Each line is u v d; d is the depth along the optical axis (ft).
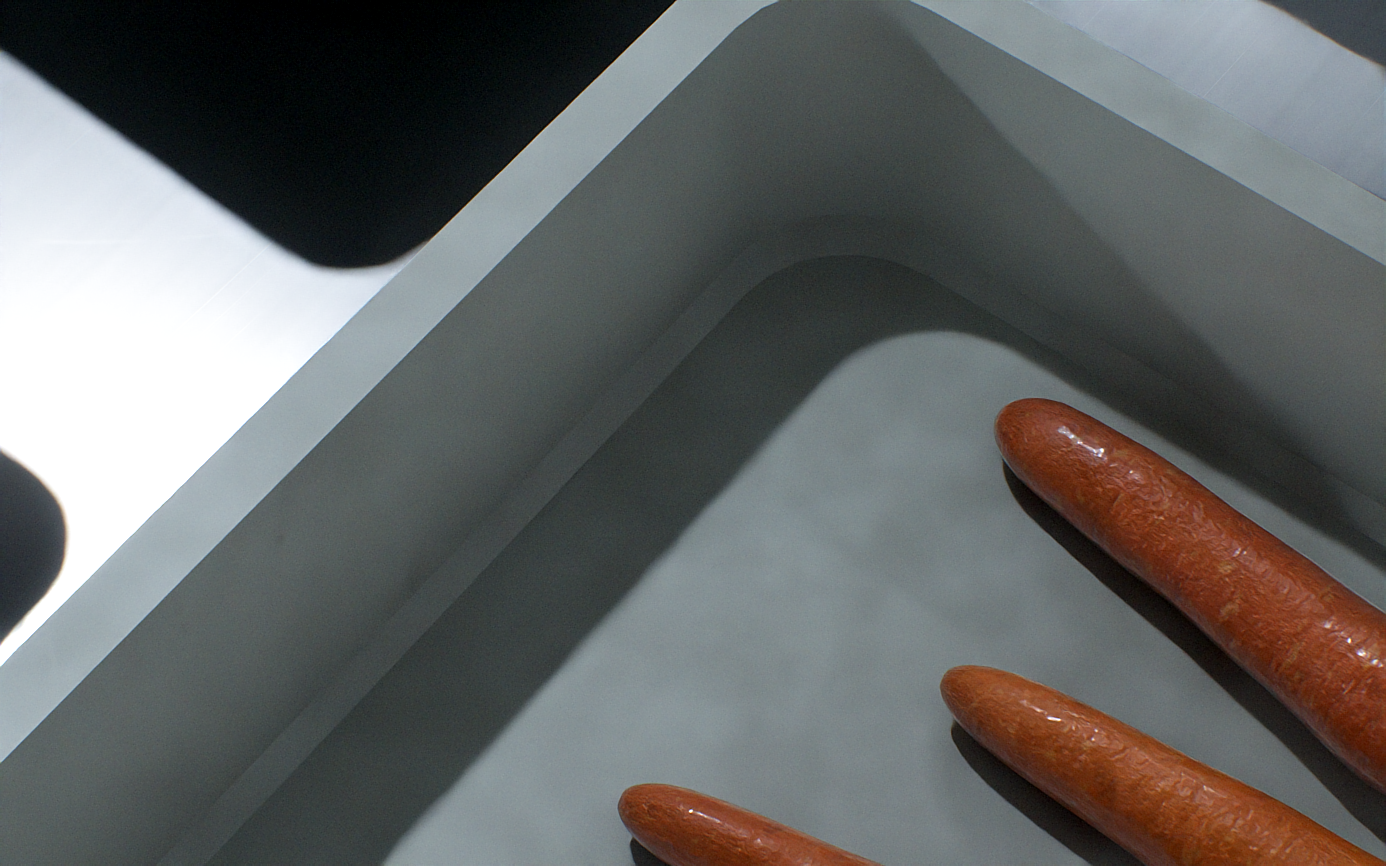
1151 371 1.749
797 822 1.614
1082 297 1.750
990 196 1.748
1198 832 1.551
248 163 1.852
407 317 1.590
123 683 1.506
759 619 1.676
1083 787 1.582
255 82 1.884
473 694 1.652
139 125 1.867
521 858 1.602
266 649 1.587
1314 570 1.631
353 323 1.588
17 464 1.741
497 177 1.636
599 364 1.722
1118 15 1.914
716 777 1.627
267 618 1.577
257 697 1.598
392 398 1.584
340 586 1.616
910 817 1.615
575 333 1.691
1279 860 1.534
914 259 1.797
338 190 1.842
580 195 1.640
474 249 1.612
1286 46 1.902
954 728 1.642
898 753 1.635
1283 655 1.615
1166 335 1.728
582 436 1.729
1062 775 1.587
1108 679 1.658
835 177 1.787
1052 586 1.687
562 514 1.710
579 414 1.727
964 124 1.730
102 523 1.721
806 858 1.551
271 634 1.585
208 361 1.778
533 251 1.628
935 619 1.677
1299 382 1.689
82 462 1.742
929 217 1.786
